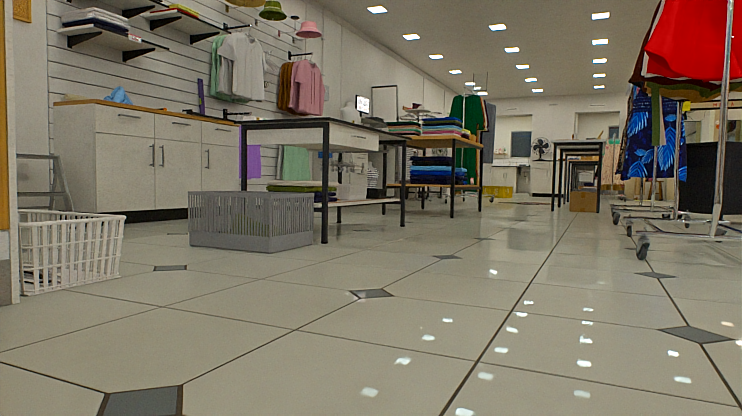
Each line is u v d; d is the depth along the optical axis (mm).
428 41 7733
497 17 6546
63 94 3281
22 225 1291
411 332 1072
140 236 2665
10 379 786
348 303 1315
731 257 2319
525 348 983
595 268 1938
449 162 4550
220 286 1485
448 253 2264
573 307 1317
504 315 1225
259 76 4636
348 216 4422
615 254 2341
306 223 2401
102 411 689
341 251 2260
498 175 15992
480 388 788
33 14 3092
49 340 975
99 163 3080
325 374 832
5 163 1205
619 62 8816
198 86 4341
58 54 3225
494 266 1938
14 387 757
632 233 3380
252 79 4588
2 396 726
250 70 4531
